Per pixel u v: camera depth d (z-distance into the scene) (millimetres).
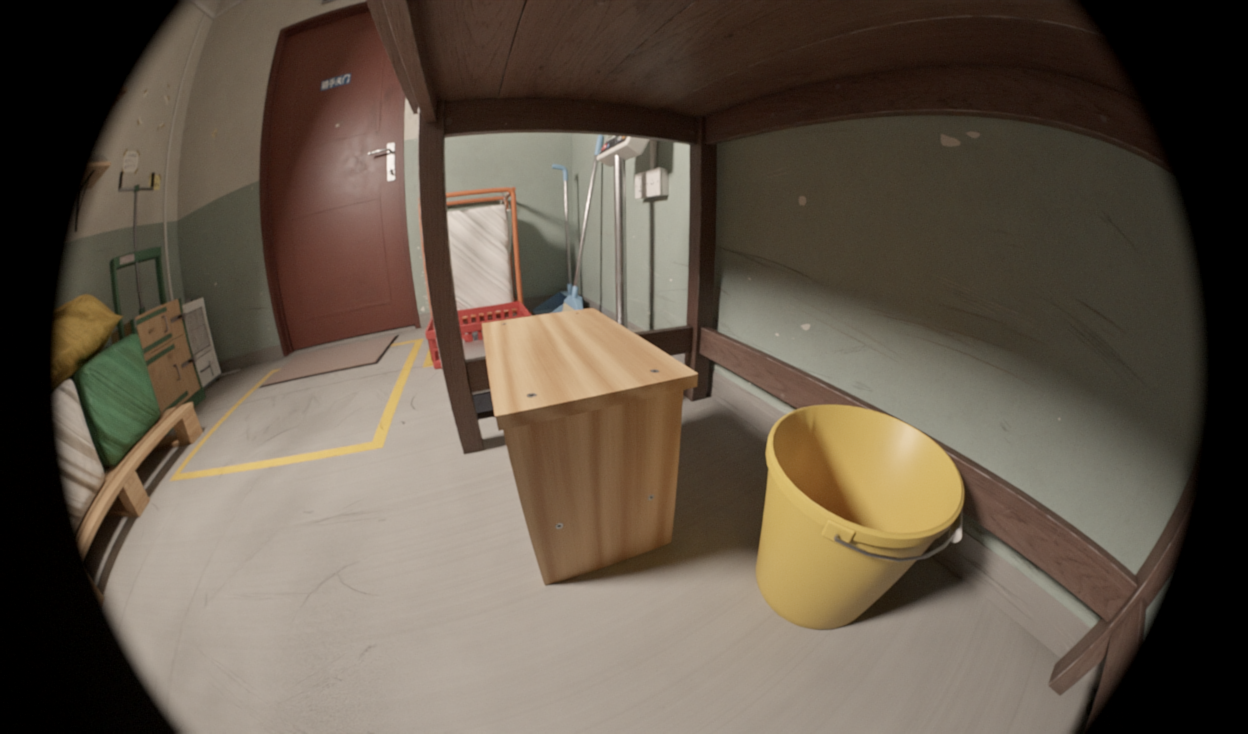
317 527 459
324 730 145
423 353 1359
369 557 432
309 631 269
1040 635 150
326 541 436
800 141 533
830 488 480
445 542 494
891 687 230
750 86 474
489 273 1498
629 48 367
